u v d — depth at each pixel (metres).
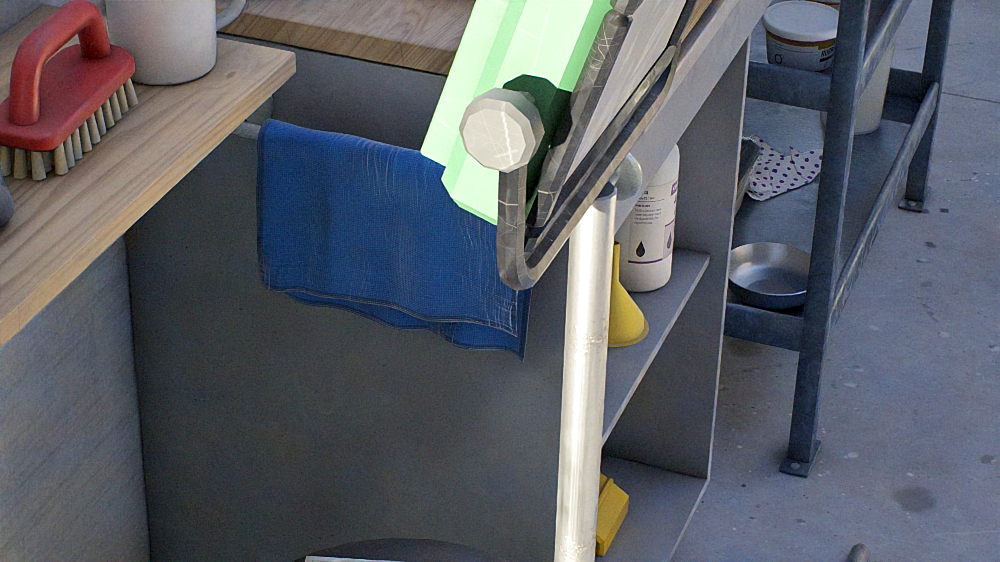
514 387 1.817
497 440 1.853
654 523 2.410
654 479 2.481
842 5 2.374
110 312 1.900
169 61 1.551
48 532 1.876
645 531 2.398
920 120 3.069
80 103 1.454
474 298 1.715
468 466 1.879
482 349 1.763
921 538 2.579
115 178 1.444
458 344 1.759
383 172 1.681
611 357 2.152
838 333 2.965
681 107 1.883
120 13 1.538
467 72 0.866
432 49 1.681
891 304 3.033
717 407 2.805
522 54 0.836
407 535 1.946
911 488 2.664
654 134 1.810
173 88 1.562
